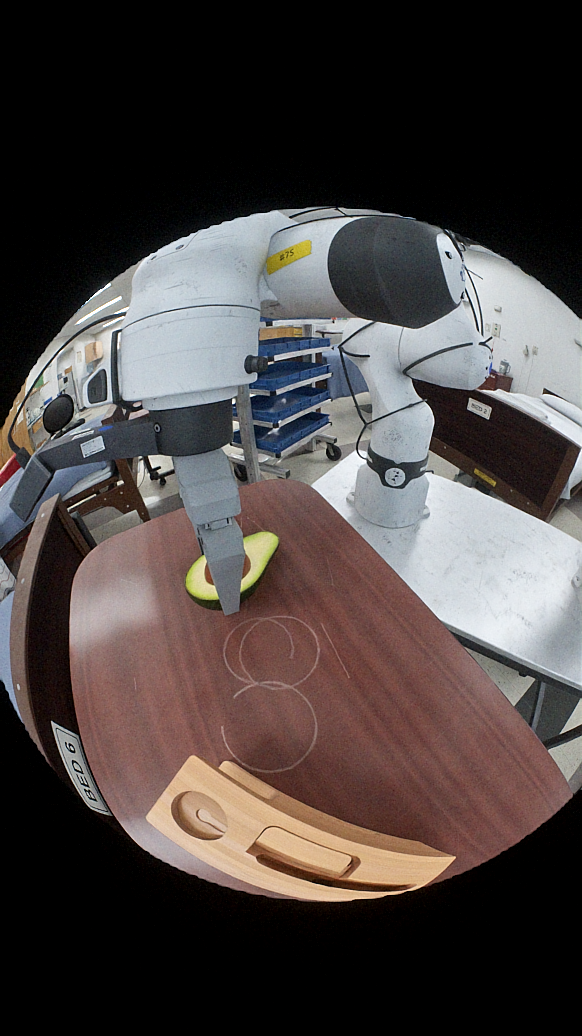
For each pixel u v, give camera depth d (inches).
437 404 44.45
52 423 61.28
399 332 12.34
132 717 6.99
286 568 11.72
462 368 11.70
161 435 5.45
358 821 5.36
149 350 3.62
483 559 19.53
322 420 70.90
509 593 17.31
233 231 2.14
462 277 3.33
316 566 11.82
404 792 5.94
